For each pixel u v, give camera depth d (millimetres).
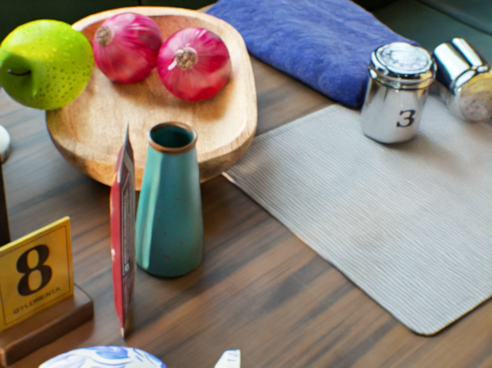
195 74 861
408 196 833
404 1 1802
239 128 820
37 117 890
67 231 635
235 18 1046
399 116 867
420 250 775
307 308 713
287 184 833
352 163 867
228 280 731
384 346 688
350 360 674
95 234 762
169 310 700
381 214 809
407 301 725
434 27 1724
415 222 804
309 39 979
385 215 808
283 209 804
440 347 692
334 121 921
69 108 837
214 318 697
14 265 615
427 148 897
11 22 1165
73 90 779
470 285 745
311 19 1030
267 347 678
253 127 803
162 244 706
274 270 744
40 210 780
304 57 965
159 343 673
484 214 821
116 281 641
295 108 940
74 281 716
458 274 755
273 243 771
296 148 879
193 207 698
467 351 691
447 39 1690
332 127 913
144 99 908
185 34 869
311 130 905
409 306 720
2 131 847
